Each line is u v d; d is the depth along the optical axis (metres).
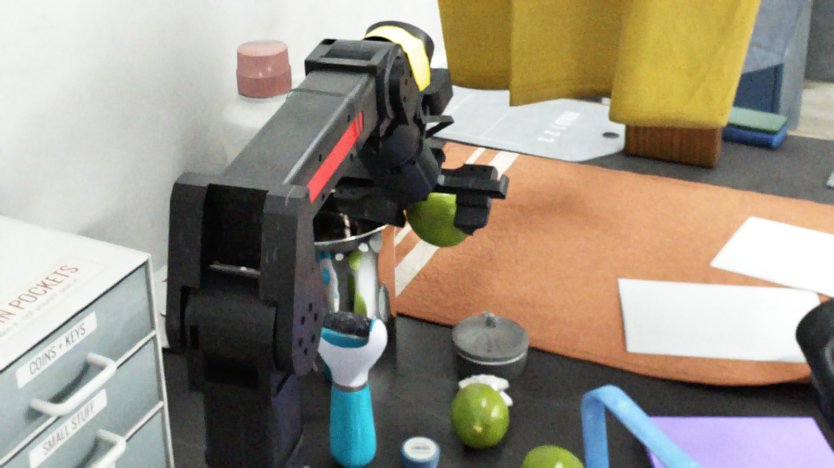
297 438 0.757
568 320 1.372
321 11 1.851
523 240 1.557
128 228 1.482
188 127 1.569
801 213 1.579
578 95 1.279
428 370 1.300
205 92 1.593
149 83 1.479
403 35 0.964
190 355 0.714
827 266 1.445
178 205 0.707
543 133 1.883
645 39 1.172
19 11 1.258
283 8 1.746
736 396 1.224
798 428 1.155
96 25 1.373
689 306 1.379
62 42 1.325
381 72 0.870
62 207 1.364
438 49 2.291
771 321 1.340
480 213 1.003
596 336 1.336
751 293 1.397
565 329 1.353
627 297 1.406
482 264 1.506
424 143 0.983
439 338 1.358
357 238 1.149
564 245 1.537
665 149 1.756
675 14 1.164
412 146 0.958
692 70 1.186
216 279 0.716
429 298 1.434
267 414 0.714
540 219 1.609
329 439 1.199
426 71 0.971
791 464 1.108
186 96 1.555
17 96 1.273
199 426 1.233
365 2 1.983
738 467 1.108
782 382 1.216
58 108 1.334
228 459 0.737
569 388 1.254
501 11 1.302
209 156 1.624
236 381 0.714
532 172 1.752
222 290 0.708
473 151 1.834
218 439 0.735
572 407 1.223
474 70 1.344
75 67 1.350
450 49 1.361
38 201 1.326
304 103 0.814
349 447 1.134
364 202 1.049
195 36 1.554
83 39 1.356
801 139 1.808
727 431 1.157
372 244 1.174
